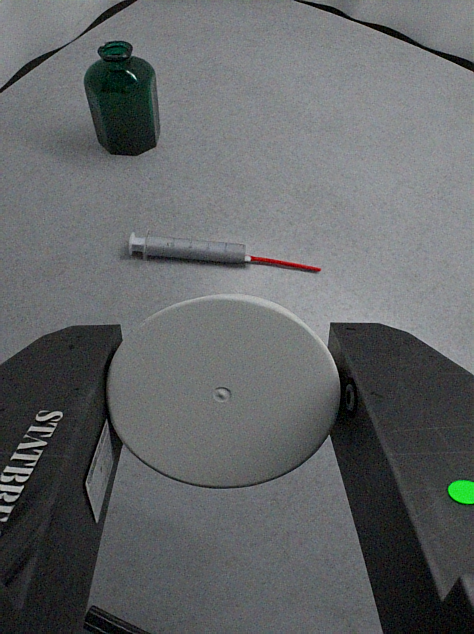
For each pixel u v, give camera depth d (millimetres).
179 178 544
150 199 532
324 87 613
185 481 91
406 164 577
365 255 528
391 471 67
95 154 548
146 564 405
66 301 485
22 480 63
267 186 549
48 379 88
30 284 488
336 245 529
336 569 415
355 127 591
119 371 93
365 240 534
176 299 494
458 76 649
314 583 409
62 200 524
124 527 415
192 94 591
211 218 529
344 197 552
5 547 53
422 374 90
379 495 72
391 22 667
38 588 51
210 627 388
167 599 395
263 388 92
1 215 513
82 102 576
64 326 476
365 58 643
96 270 498
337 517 432
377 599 68
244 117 583
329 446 455
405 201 557
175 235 519
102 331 105
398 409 80
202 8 661
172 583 401
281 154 566
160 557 408
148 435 92
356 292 512
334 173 563
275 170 557
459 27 613
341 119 594
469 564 51
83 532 72
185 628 386
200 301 93
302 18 668
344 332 105
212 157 557
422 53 661
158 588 398
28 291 485
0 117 561
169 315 93
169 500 427
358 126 593
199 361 93
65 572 61
